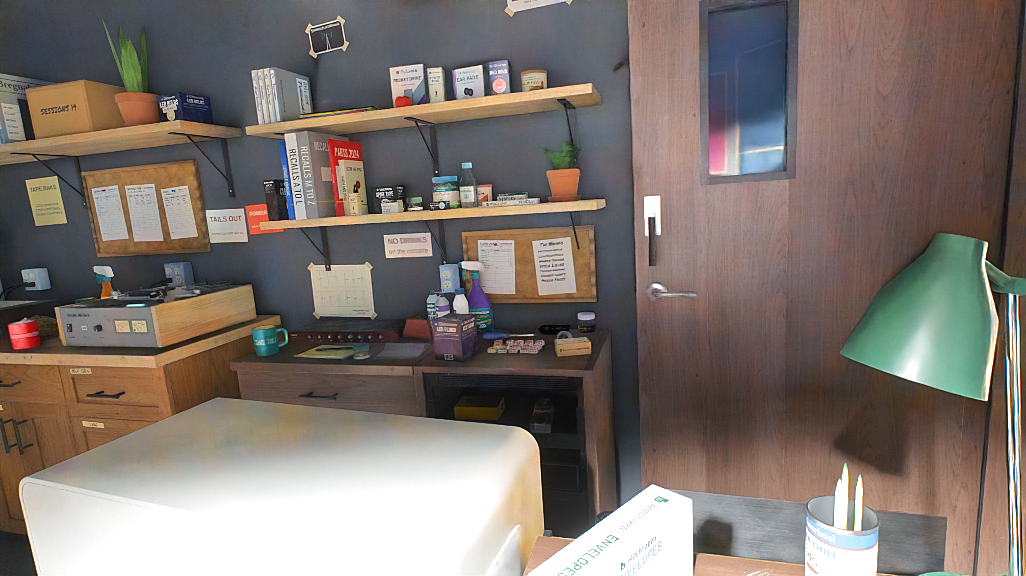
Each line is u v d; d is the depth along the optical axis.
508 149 1.931
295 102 1.985
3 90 2.200
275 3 2.076
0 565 2.122
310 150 1.845
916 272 0.536
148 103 2.092
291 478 0.838
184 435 1.035
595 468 1.545
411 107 1.748
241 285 2.190
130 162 2.407
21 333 1.973
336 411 1.105
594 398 1.509
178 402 1.828
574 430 1.577
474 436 0.943
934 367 0.499
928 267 0.530
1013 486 0.589
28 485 0.909
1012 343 0.558
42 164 2.553
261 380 1.850
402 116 1.775
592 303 1.949
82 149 2.285
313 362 1.763
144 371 1.802
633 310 1.913
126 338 1.838
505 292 2.019
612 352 1.962
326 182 1.928
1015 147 1.425
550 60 1.836
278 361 1.804
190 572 0.789
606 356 1.800
